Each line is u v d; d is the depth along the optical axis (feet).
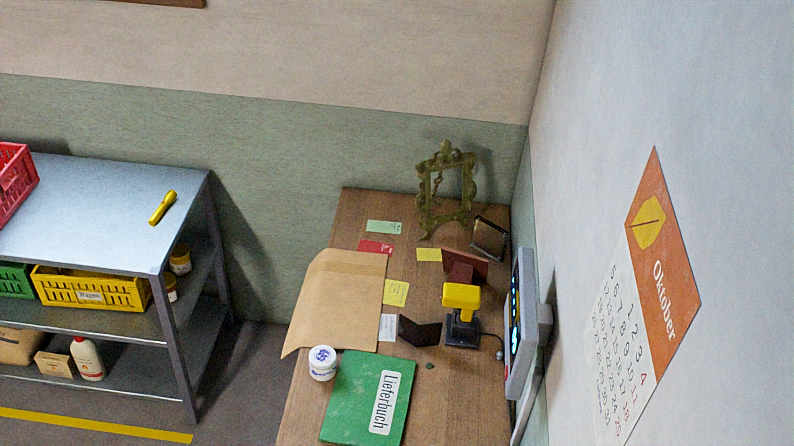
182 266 8.568
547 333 5.017
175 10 7.112
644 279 3.076
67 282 7.873
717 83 2.509
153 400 8.770
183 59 7.498
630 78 3.684
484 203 8.273
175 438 8.864
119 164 8.408
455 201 8.275
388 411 6.036
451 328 6.672
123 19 7.251
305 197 8.626
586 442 3.736
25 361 8.761
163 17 7.182
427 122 7.669
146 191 8.052
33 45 7.594
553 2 6.587
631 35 3.754
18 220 7.585
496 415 6.100
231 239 9.287
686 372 2.499
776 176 2.001
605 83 4.234
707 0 2.689
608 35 4.287
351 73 7.374
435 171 7.391
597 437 3.520
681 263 2.658
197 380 8.926
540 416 5.040
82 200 7.883
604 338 3.609
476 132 7.681
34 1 7.223
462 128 7.668
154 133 8.225
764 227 2.040
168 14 7.152
